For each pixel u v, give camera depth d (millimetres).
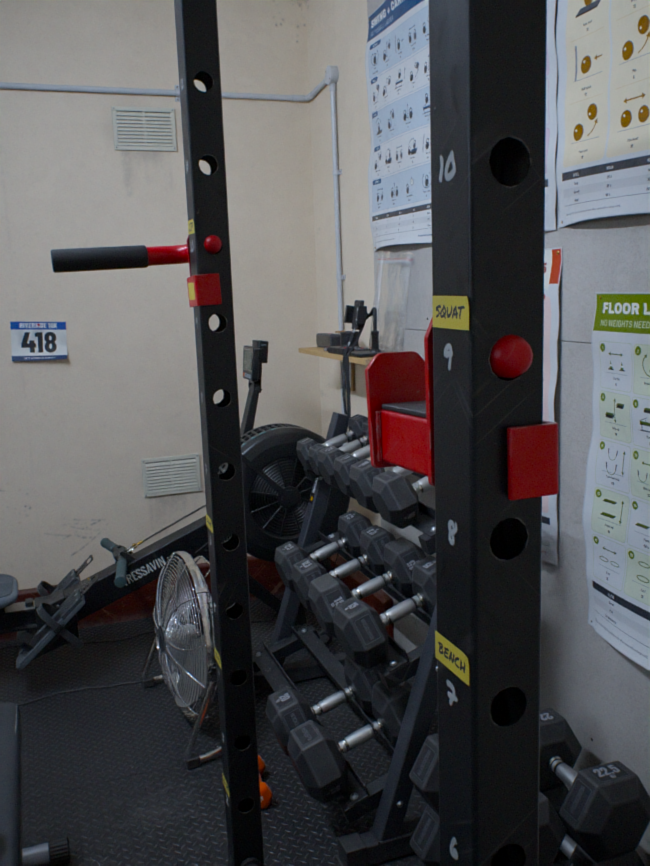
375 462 614
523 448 478
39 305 3107
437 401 510
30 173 3027
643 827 1627
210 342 1174
